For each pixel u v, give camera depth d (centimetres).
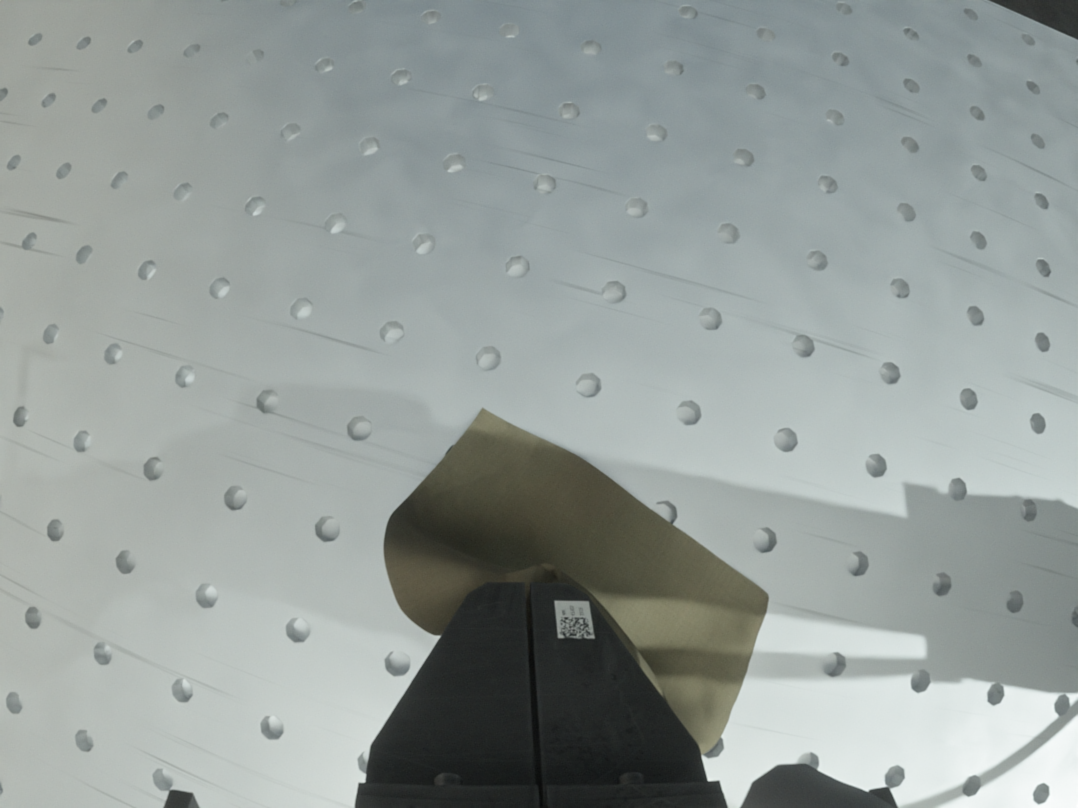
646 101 40.8
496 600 18.9
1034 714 33.2
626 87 41.0
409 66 41.1
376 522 35.1
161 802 31.4
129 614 33.6
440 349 37.1
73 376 36.4
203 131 40.0
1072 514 35.7
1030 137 42.2
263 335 37.1
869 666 33.9
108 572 34.1
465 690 16.0
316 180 39.2
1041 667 33.8
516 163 39.6
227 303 37.5
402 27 41.9
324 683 33.3
